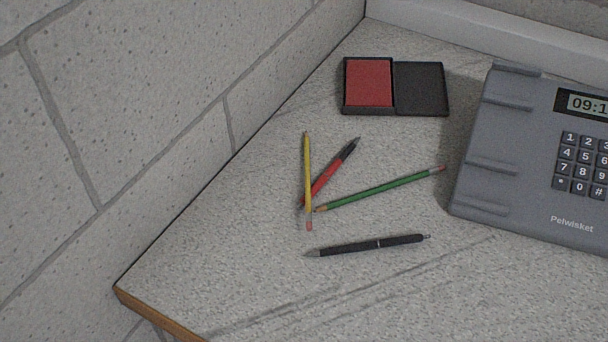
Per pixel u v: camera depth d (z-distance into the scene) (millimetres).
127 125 559
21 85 439
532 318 589
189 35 587
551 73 835
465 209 659
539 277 619
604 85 803
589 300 600
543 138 683
